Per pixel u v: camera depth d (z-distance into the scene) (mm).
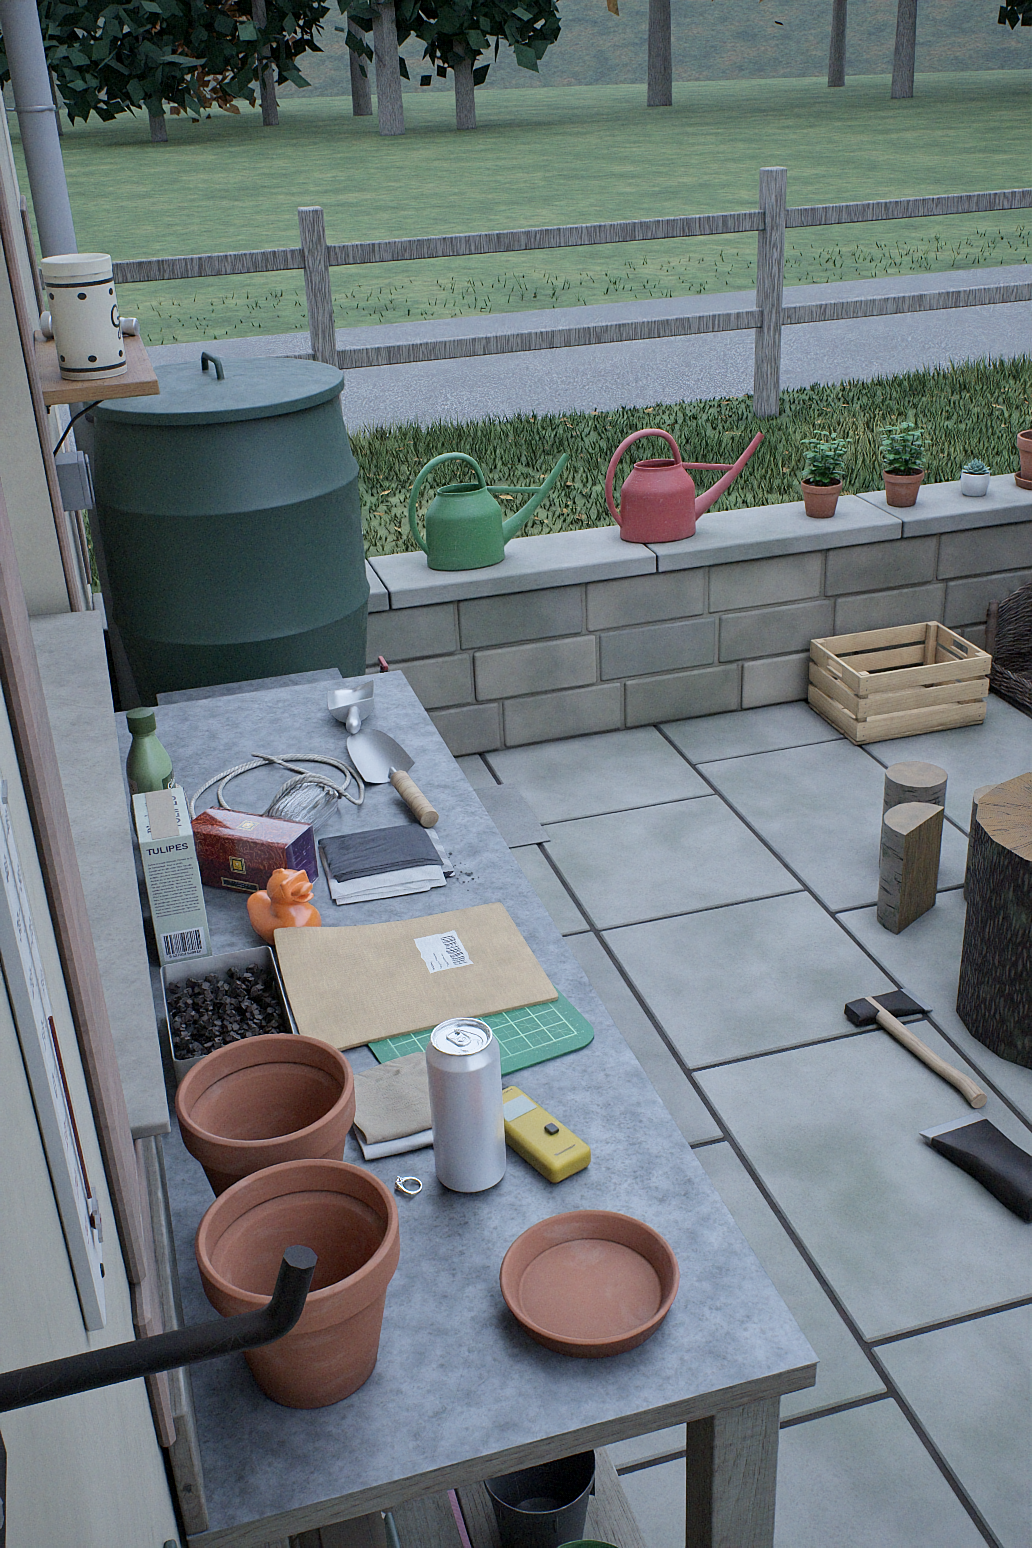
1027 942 2770
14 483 2059
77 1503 544
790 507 4429
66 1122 650
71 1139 660
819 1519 2033
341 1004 1646
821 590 4318
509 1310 1254
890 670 4490
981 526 4355
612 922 3401
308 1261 339
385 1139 1435
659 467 4209
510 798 3958
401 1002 1645
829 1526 2023
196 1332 340
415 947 1742
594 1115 1473
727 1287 1267
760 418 7549
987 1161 2573
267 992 1678
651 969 3226
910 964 3203
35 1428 473
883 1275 2419
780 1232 2514
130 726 1810
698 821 3813
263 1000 1641
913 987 3127
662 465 4203
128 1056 1201
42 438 2045
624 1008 3103
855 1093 2829
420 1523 1758
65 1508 511
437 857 1924
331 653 3314
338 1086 1352
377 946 1746
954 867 3556
